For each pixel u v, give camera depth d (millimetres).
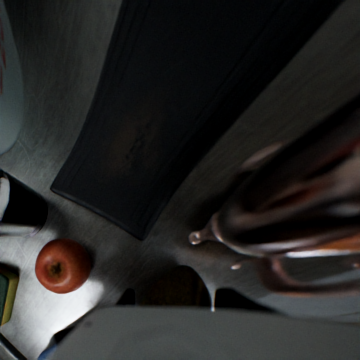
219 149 108
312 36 95
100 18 121
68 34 130
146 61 105
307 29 87
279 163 73
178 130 103
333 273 108
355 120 63
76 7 126
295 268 111
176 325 51
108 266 180
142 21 103
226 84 94
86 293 200
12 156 183
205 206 117
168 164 109
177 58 100
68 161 144
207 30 96
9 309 250
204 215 119
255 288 120
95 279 191
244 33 92
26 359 304
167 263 149
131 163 121
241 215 80
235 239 87
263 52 90
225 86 95
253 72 92
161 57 102
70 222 183
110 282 184
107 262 179
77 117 138
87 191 149
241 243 86
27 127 163
